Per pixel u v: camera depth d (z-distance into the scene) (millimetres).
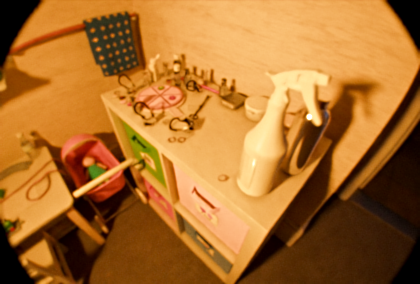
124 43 970
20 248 699
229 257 689
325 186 731
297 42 543
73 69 931
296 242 1103
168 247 1065
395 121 876
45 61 813
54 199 744
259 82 706
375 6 364
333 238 1117
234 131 613
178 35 866
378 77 443
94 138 1027
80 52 915
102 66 953
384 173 1496
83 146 1123
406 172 1506
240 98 742
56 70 871
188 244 1047
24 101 821
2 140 806
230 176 487
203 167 504
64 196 758
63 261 854
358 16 405
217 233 711
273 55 616
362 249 1060
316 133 394
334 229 1159
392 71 413
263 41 613
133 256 1018
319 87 567
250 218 412
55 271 692
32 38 715
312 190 787
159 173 831
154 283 929
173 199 811
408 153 1683
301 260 1029
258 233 422
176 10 794
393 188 1385
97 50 890
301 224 942
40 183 793
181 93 742
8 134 821
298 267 1002
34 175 814
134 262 996
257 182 398
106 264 975
